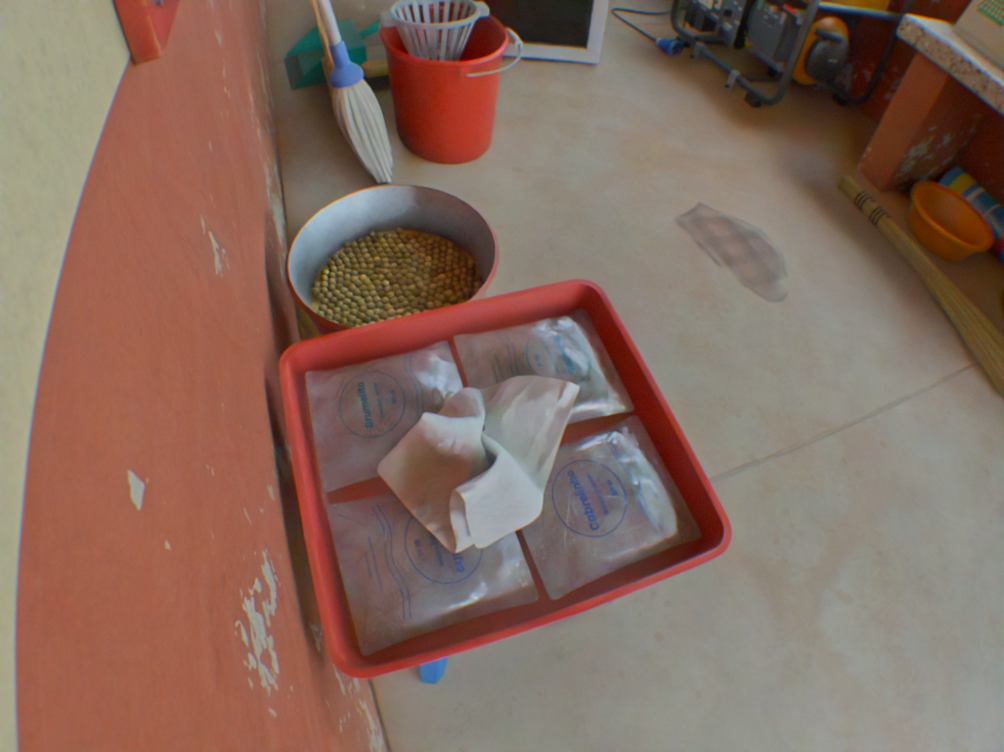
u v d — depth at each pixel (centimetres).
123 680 14.1
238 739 20.9
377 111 109.6
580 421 56.1
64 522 13.7
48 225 16.1
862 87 153.3
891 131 119.2
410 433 44.7
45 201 16.0
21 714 9.2
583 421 56.1
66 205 17.6
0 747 8.1
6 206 13.5
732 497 79.5
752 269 107.5
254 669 26.3
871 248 114.7
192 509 24.9
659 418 52.4
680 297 102.0
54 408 14.7
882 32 138.2
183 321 30.5
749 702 62.6
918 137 113.8
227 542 28.8
